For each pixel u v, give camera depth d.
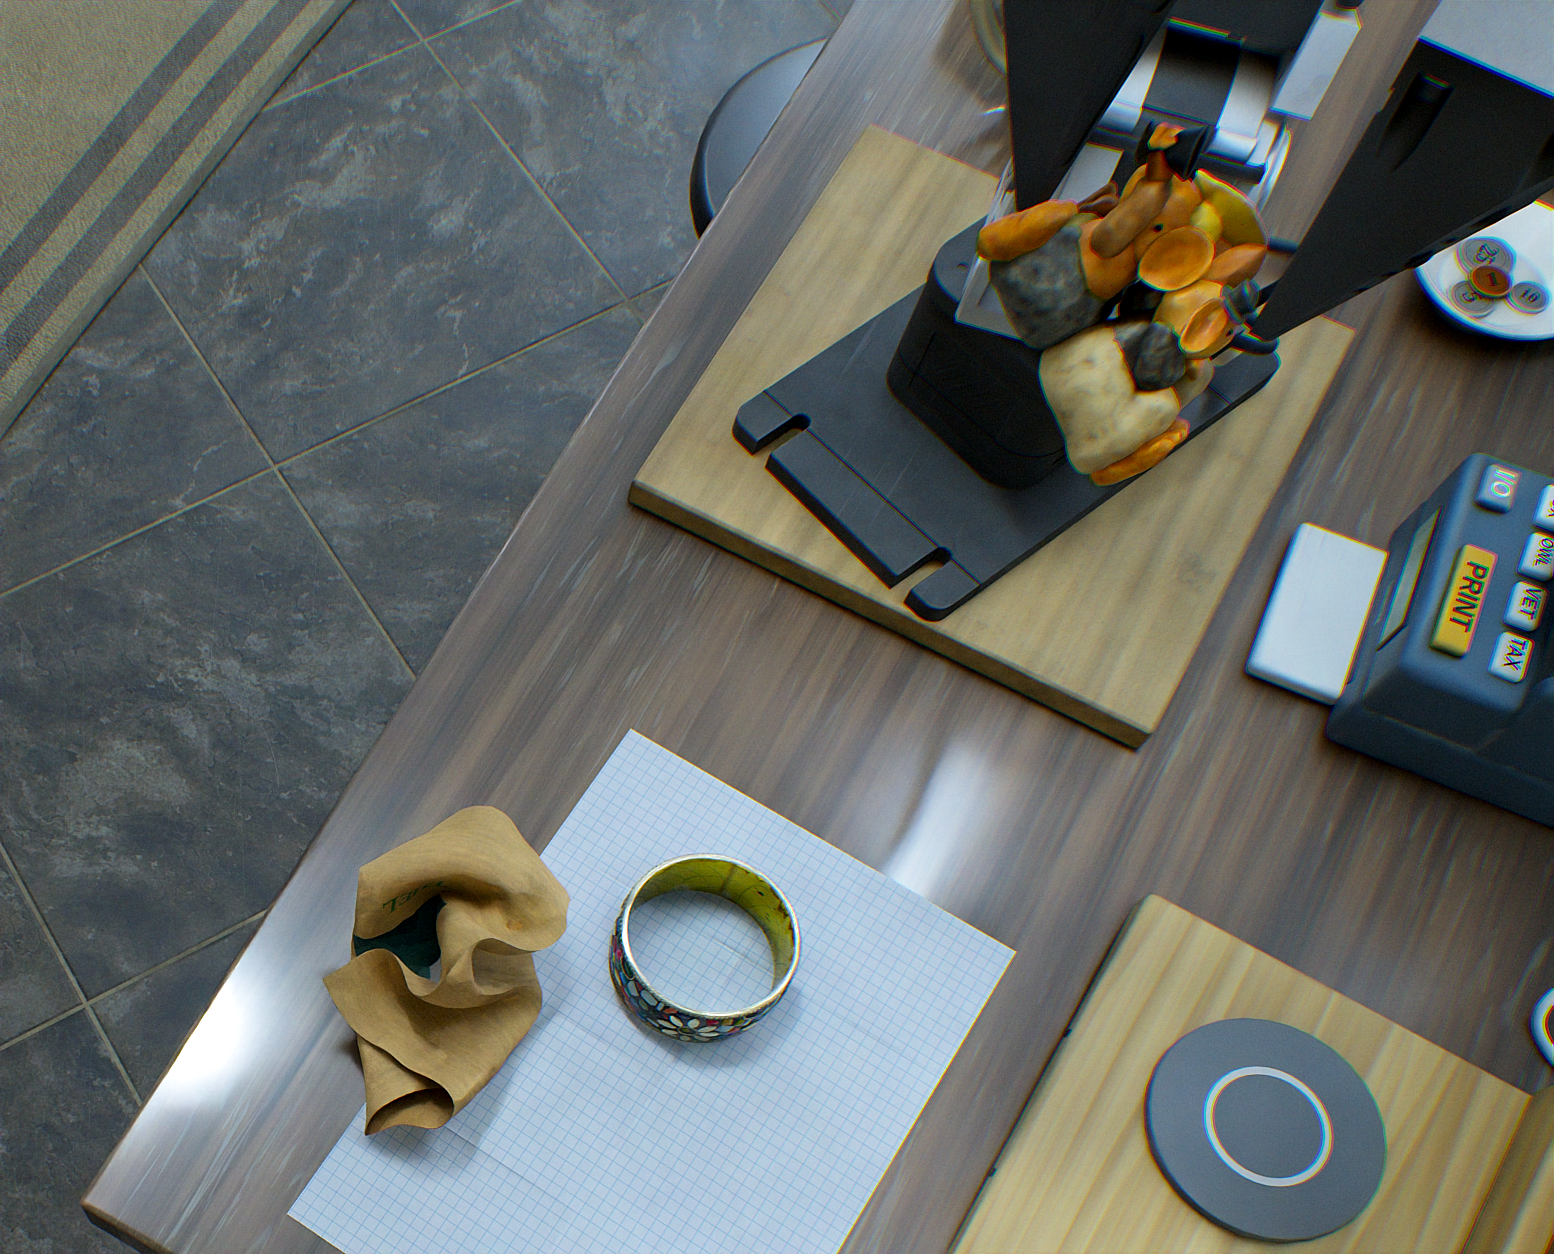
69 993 1.494
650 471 0.745
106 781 1.565
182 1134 0.661
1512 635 0.653
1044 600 0.720
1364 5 0.854
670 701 0.723
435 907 0.663
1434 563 0.673
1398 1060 0.645
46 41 1.875
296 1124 0.662
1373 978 0.676
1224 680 0.723
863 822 0.703
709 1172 0.652
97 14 1.888
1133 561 0.726
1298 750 0.711
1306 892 0.689
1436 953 0.679
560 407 1.701
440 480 1.673
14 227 1.786
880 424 0.740
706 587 0.743
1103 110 0.403
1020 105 0.401
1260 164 0.571
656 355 0.786
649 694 0.725
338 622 1.619
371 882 0.640
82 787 1.563
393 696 1.591
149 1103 0.665
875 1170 0.651
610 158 1.812
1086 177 0.586
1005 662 0.711
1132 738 0.706
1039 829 0.700
